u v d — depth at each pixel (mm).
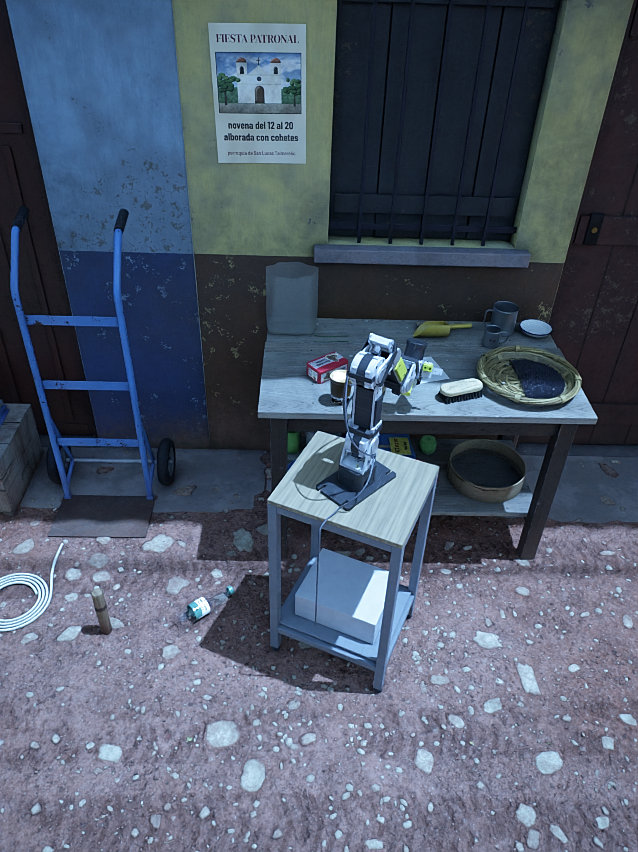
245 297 2689
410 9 2125
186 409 3016
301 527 2785
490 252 2548
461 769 2030
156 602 2471
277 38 2142
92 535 2709
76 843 1848
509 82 2293
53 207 2465
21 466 2856
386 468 2007
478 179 2488
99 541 2687
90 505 2839
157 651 2316
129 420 3051
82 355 2843
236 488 2951
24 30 2127
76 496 2879
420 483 1975
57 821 1891
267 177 2405
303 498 1912
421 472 2013
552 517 2871
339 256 2540
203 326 2764
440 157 2441
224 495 2915
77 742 2066
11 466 2757
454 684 2249
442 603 2508
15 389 3020
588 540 2778
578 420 2226
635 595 2561
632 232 2606
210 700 2179
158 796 1945
